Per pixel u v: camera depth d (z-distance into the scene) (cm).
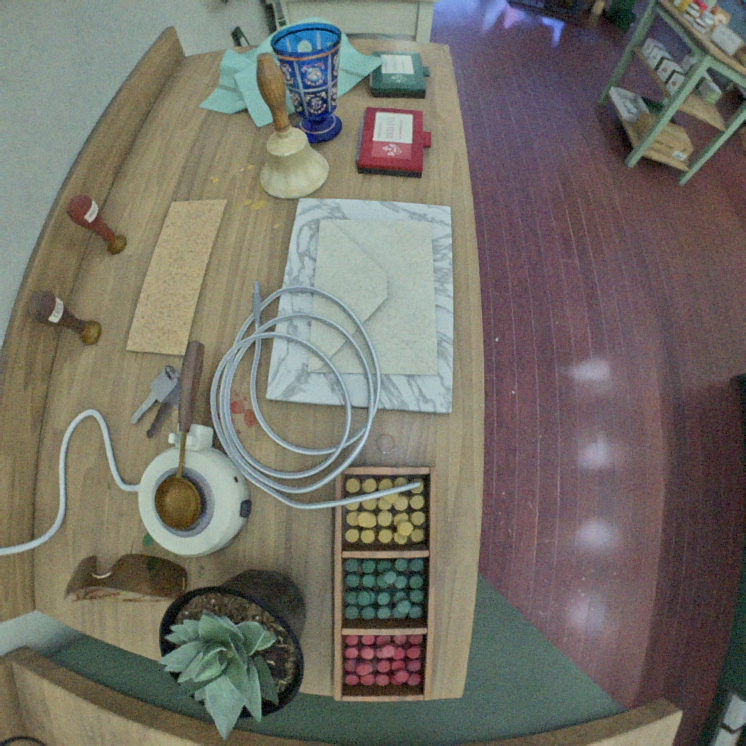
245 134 41.8
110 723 20.0
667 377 117.9
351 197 38.5
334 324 32.2
